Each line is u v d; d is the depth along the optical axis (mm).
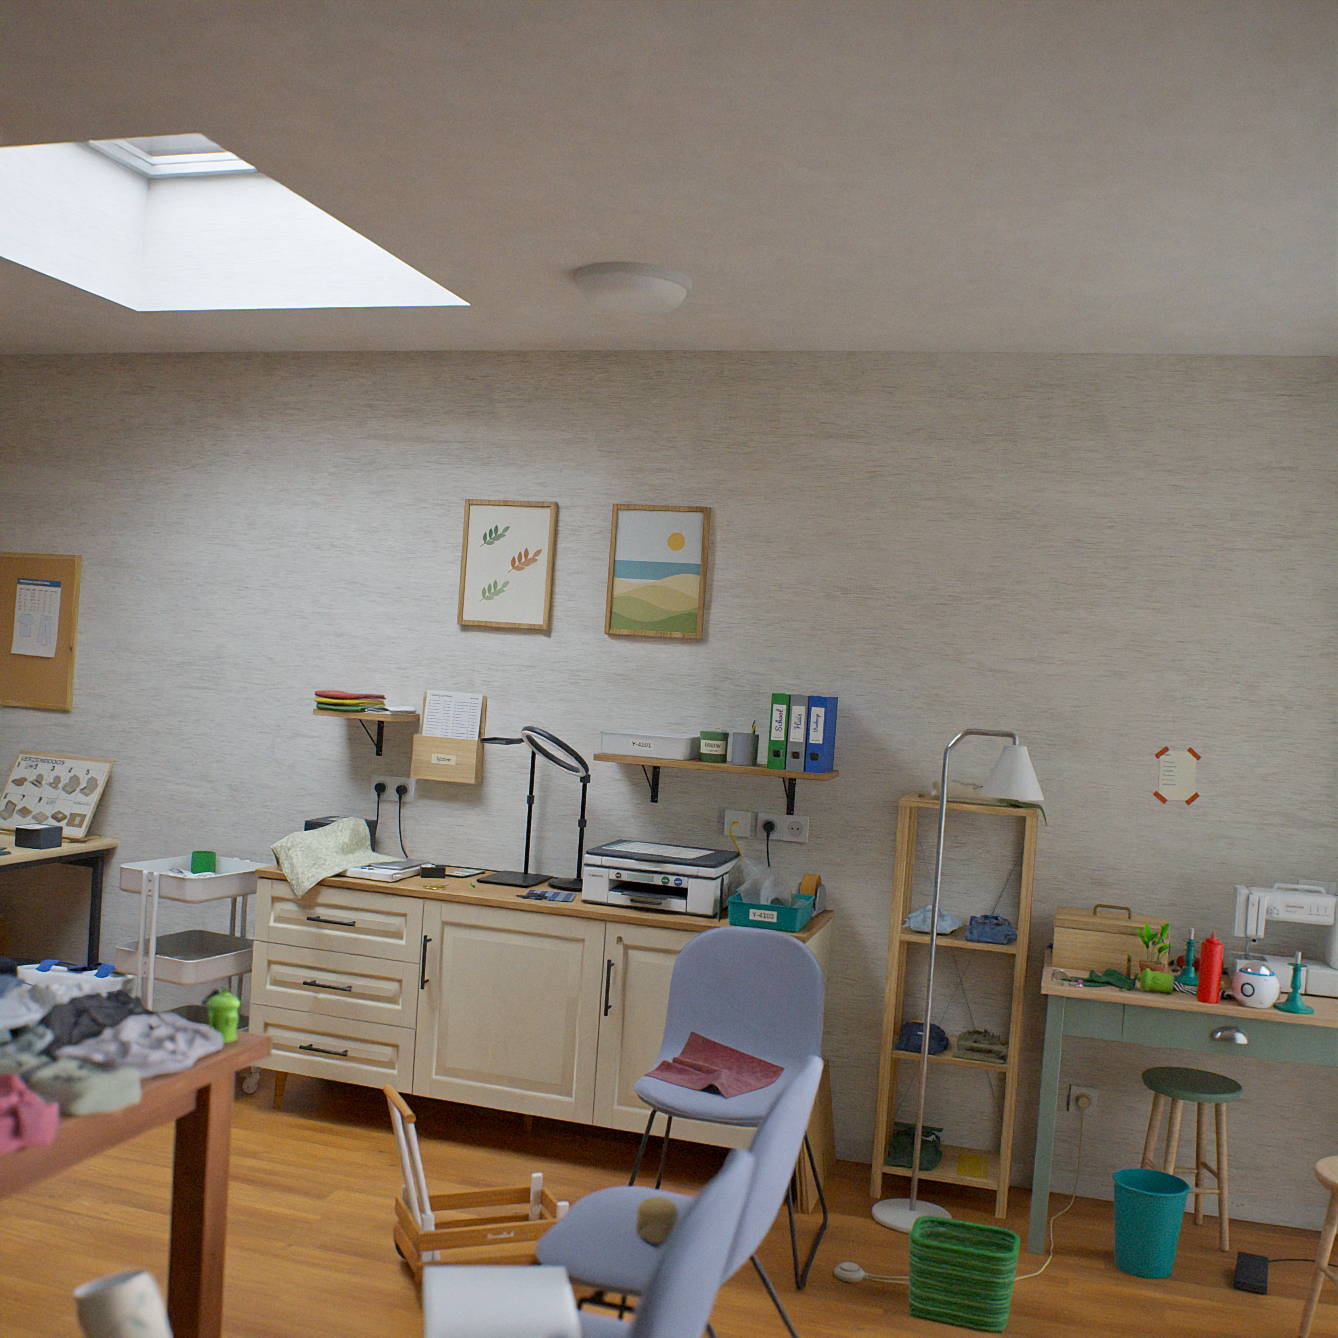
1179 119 2513
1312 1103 4119
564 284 3962
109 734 5327
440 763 4862
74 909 5366
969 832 4416
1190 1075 4058
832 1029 4531
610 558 4737
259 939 4564
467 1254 3433
